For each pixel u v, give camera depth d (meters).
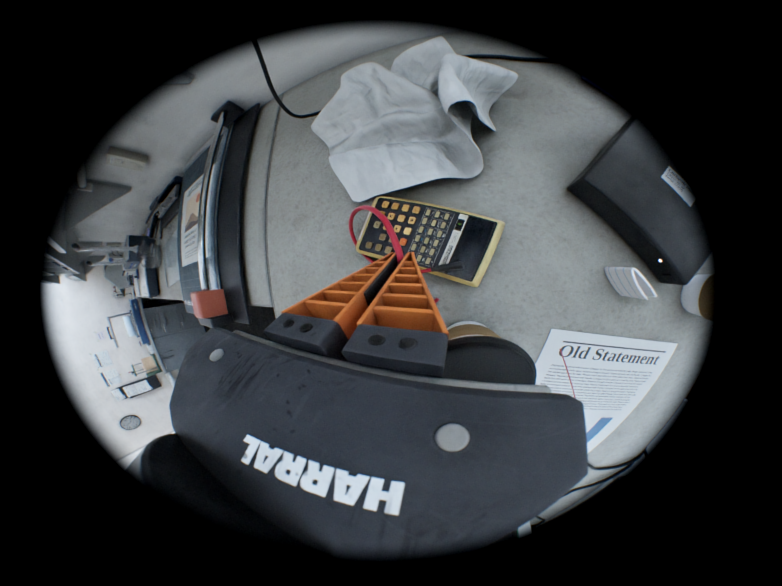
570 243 0.141
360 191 0.186
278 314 0.299
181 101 0.158
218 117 0.235
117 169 0.252
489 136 0.144
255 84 0.184
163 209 0.465
